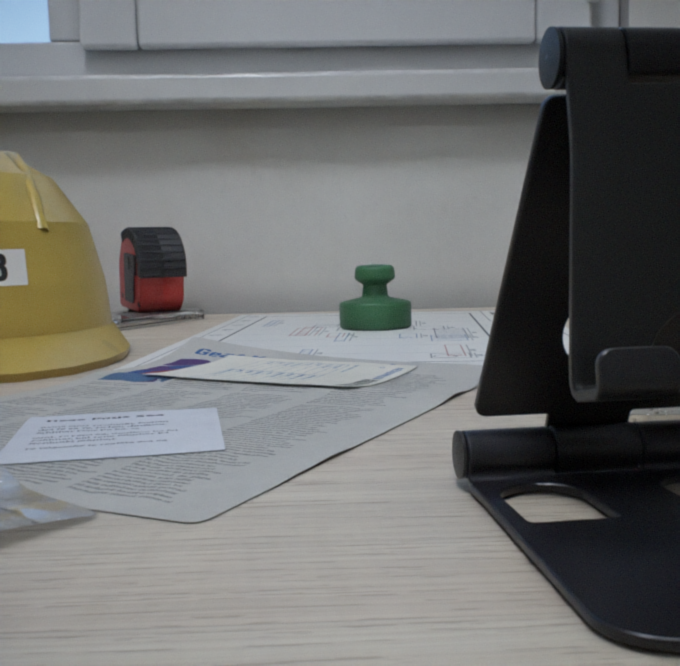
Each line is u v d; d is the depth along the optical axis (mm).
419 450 309
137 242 850
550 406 262
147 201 983
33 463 301
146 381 472
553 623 167
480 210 997
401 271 1001
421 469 283
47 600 184
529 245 235
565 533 207
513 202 998
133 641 164
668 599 168
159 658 157
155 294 859
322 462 295
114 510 244
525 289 242
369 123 983
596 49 202
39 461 301
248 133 979
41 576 197
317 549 211
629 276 197
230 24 970
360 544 214
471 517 233
